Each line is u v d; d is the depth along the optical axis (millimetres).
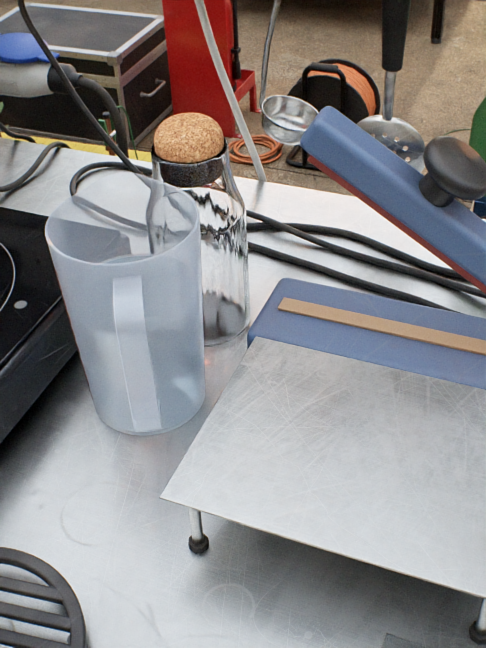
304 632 513
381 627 513
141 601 535
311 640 509
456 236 546
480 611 488
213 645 509
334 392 584
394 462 533
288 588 537
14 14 2998
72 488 608
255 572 548
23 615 511
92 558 562
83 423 658
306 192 904
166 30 2760
